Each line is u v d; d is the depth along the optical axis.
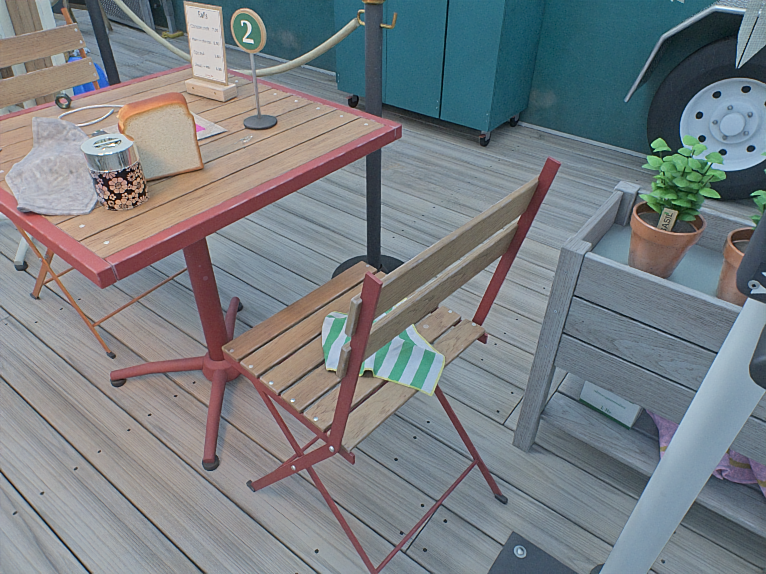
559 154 2.815
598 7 2.582
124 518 1.272
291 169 1.032
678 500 0.621
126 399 1.546
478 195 2.475
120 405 1.532
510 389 1.586
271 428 1.473
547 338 1.188
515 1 2.452
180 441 1.438
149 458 1.397
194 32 1.269
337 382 0.993
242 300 1.887
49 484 1.338
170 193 0.955
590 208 2.394
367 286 0.618
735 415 0.529
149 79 1.423
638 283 1.000
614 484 1.352
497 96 2.673
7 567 1.184
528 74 2.865
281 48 3.934
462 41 2.587
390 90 2.975
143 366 1.558
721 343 0.960
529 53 2.776
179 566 1.189
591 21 2.629
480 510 1.296
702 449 0.567
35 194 0.914
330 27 3.581
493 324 1.803
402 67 2.858
